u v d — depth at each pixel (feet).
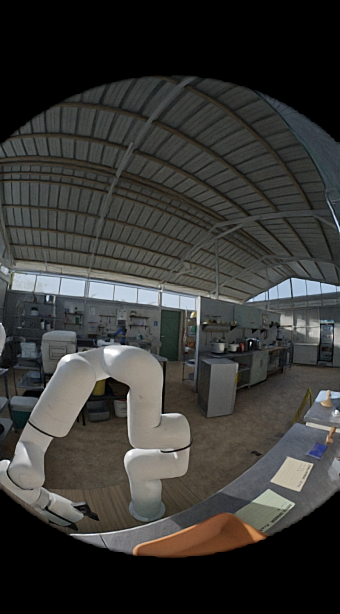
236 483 0.990
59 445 3.879
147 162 6.676
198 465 3.913
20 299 11.625
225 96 1.775
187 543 0.361
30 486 0.417
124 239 14.064
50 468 2.691
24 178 5.870
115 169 7.228
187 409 8.165
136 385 1.053
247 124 2.798
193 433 5.854
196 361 11.073
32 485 0.430
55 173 6.671
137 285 19.573
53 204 8.845
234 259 18.668
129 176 7.828
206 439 5.387
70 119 2.697
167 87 1.702
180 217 12.357
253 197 7.782
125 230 13.090
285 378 12.848
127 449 4.565
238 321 12.736
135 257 16.851
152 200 10.427
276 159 3.950
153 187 9.239
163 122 3.601
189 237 14.847
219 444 4.995
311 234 8.916
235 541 0.313
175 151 5.541
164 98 2.158
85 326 16.238
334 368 13.497
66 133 3.567
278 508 0.529
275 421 6.080
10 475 0.379
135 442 1.054
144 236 14.118
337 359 13.645
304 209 6.715
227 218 11.894
